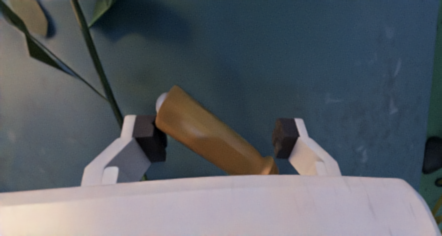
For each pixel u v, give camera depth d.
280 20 0.138
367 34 0.157
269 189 0.058
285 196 0.059
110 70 0.125
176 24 0.123
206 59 0.140
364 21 0.151
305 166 0.090
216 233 0.051
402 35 0.164
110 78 0.128
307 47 0.153
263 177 0.060
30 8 0.095
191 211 0.051
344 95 0.183
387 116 0.206
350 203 0.064
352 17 0.148
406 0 0.149
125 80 0.131
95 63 0.094
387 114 0.205
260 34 0.140
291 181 0.062
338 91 0.179
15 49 0.103
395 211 0.068
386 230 0.064
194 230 0.050
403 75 0.186
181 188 0.053
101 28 0.112
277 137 0.091
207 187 0.055
